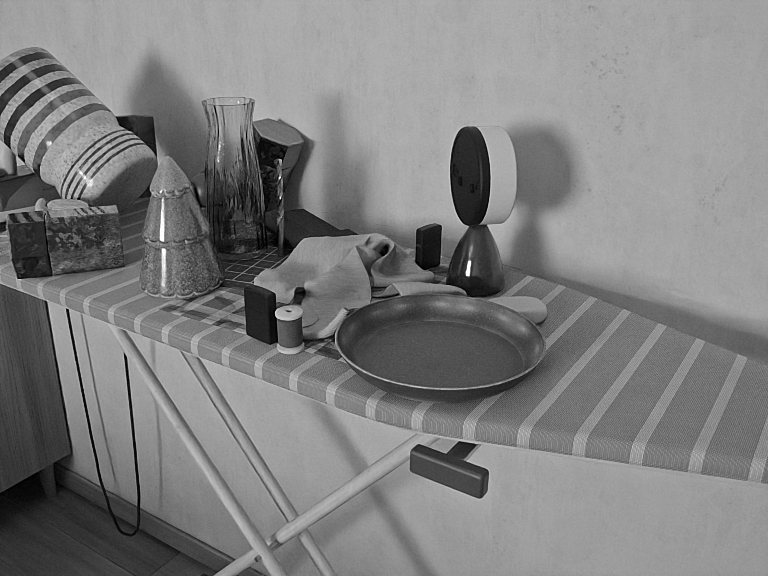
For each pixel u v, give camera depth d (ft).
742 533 3.271
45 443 5.996
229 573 4.079
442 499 4.167
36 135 3.530
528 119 3.216
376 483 4.409
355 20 3.521
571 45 3.020
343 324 2.571
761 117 2.730
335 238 3.312
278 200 3.302
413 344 2.602
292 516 3.858
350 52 3.590
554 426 2.179
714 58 2.753
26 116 3.526
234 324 2.768
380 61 3.517
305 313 2.821
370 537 4.585
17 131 3.553
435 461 2.246
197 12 4.028
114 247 3.154
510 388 2.374
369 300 2.942
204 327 2.745
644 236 3.102
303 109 3.847
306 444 4.634
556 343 2.664
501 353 2.547
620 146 3.041
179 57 4.201
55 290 3.063
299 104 3.851
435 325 2.739
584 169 3.151
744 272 2.931
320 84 3.742
